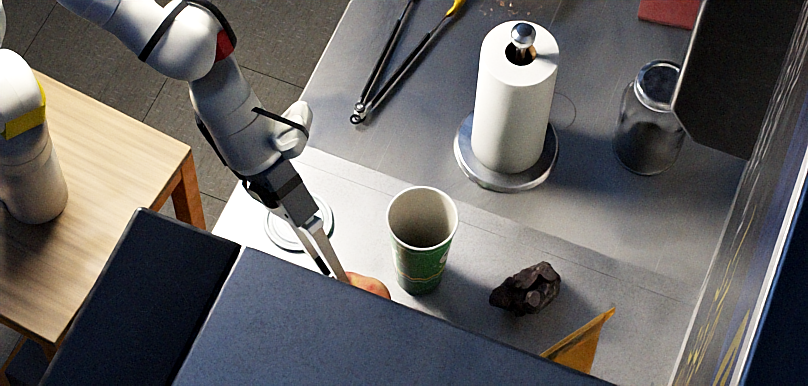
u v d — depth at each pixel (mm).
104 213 2350
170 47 1802
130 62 3394
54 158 2259
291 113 1928
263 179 1929
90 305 1411
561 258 2179
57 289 2289
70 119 2428
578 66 2331
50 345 2266
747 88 1836
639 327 2130
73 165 2389
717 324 768
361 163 2246
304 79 3380
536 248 2184
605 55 2341
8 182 2236
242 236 2187
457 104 2296
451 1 2384
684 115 1930
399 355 1393
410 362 1390
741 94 1850
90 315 1406
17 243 2324
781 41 1742
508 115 2096
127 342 1394
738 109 1877
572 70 2328
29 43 3414
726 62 1812
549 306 2143
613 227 2203
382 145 2261
